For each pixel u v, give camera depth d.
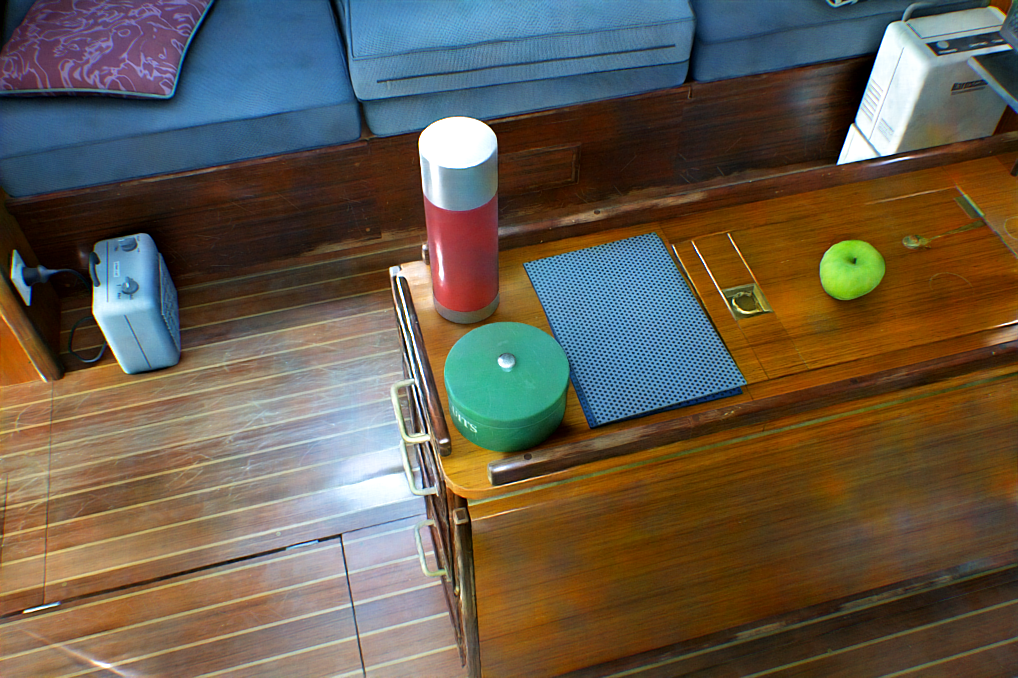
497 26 1.882
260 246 2.189
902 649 1.646
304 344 2.081
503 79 1.932
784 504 1.215
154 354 1.973
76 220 1.997
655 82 2.105
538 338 1.073
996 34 2.063
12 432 1.933
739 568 1.343
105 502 1.830
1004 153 1.379
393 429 1.938
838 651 1.644
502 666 1.387
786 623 1.538
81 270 2.102
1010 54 2.018
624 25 1.905
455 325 1.174
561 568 1.181
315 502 1.830
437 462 1.081
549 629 1.326
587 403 1.094
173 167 1.941
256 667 1.626
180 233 2.098
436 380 1.120
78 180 1.902
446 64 1.876
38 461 1.889
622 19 1.909
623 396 1.096
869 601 1.564
